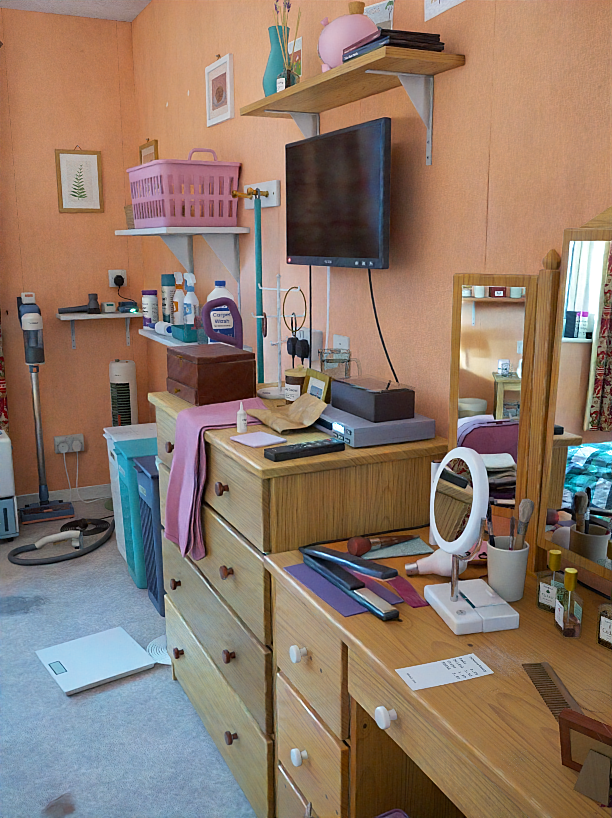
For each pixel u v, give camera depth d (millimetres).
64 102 3865
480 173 1604
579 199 1370
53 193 3918
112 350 4184
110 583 3207
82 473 4234
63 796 1975
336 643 1330
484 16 1549
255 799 1800
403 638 1242
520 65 1471
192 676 2204
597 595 1388
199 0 3010
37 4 3629
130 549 3172
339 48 1784
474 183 1625
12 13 3699
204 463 1863
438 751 1068
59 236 3967
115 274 4085
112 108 3964
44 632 2807
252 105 2153
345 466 1619
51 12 3756
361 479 1655
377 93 1920
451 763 1042
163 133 3605
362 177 1809
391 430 1695
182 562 2187
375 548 1570
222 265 3052
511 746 975
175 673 2474
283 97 1971
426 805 1438
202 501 1988
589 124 1335
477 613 1269
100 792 1988
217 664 1973
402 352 1935
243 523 1699
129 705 2361
